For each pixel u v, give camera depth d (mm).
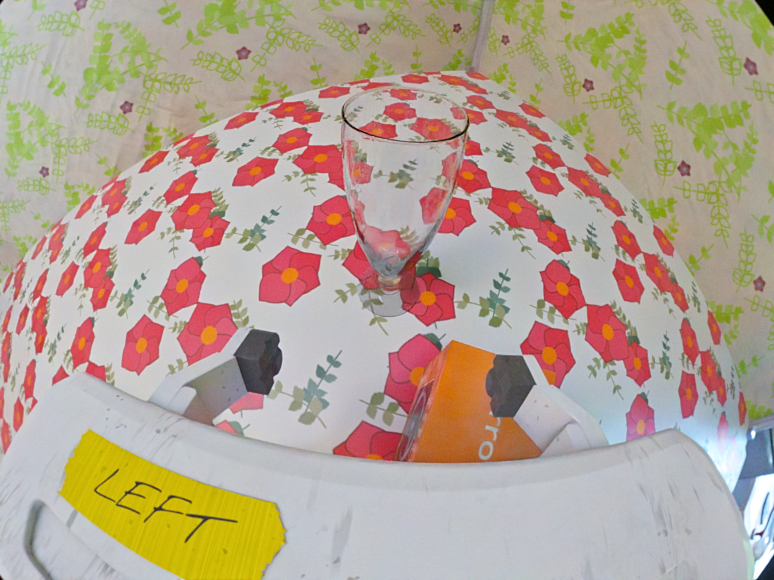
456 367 140
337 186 331
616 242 308
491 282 272
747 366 174
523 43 399
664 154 267
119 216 321
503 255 288
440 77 522
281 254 284
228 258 281
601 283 275
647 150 296
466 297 264
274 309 255
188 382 64
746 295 176
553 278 276
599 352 236
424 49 477
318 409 215
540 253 291
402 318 253
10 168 160
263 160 360
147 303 253
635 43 196
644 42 179
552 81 402
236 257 282
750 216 141
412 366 233
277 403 215
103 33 150
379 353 238
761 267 137
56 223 330
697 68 121
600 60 279
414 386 225
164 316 247
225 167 357
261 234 296
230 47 318
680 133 218
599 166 395
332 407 216
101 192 358
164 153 393
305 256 283
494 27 429
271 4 281
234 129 410
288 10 304
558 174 366
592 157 408
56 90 156
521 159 376
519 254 289
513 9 354
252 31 311
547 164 376
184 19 227
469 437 123
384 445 203
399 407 217
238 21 282
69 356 213
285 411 213
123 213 323
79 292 256
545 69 397
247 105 436
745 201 144
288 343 240
